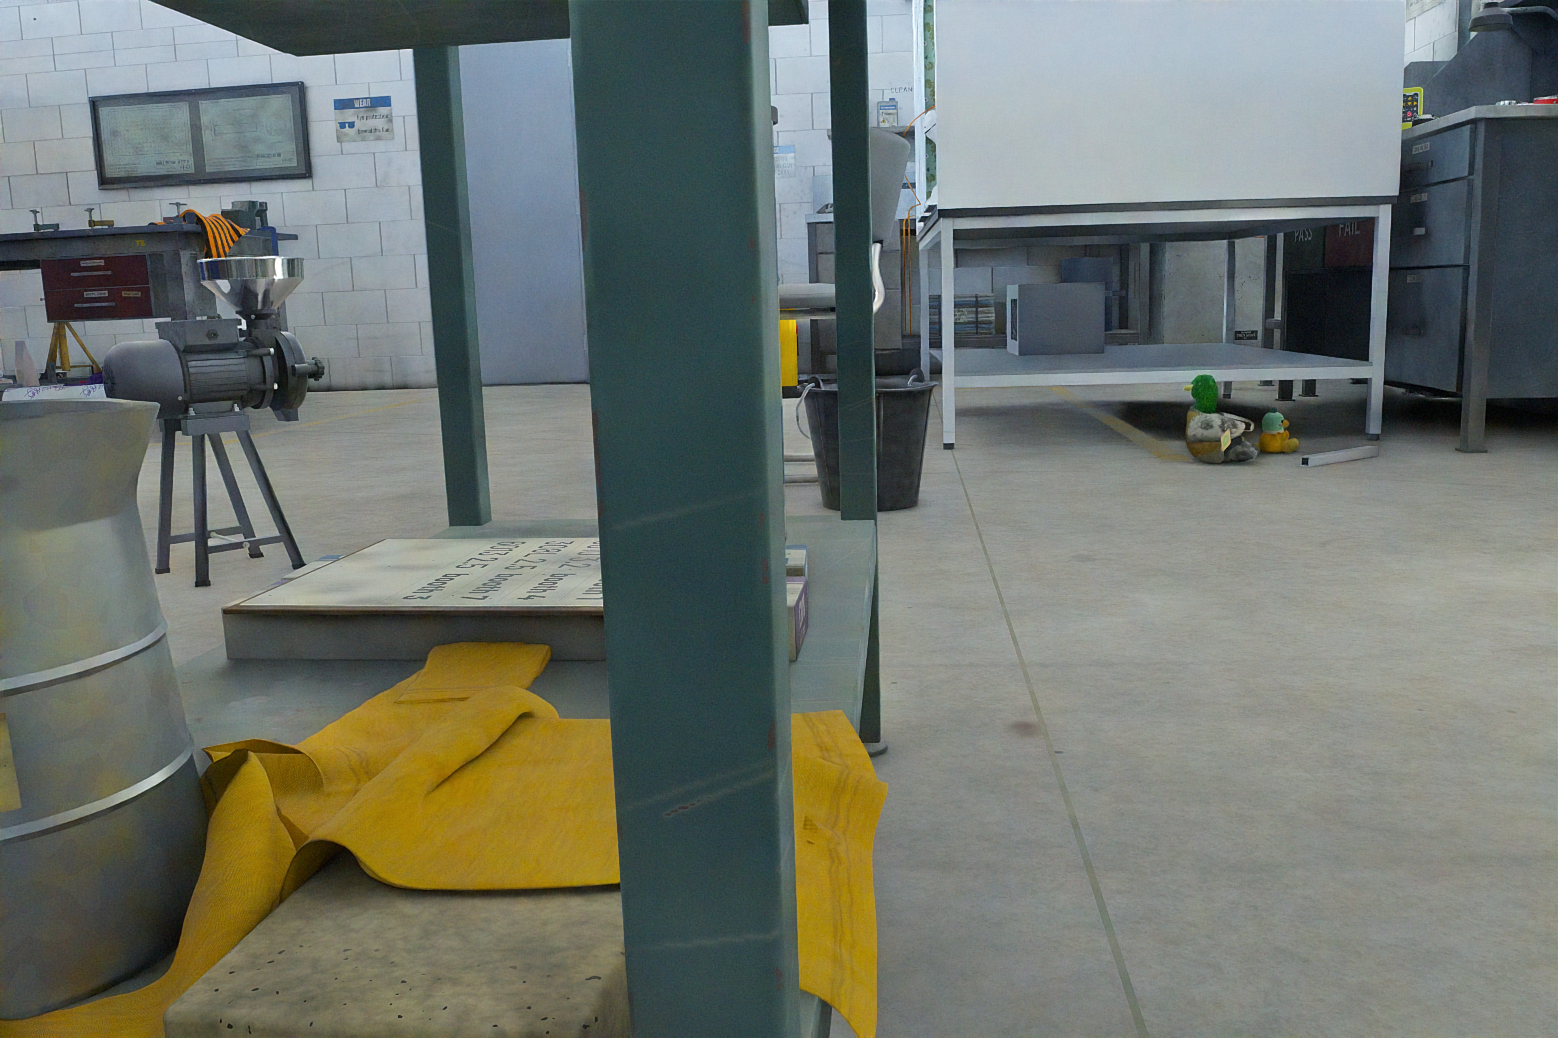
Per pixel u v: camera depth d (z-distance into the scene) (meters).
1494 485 2.735
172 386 2.089
